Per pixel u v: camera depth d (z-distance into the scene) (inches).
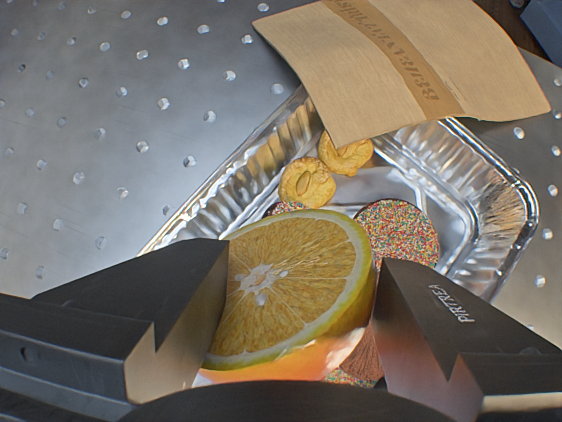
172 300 3.41
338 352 4.66
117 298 3.31
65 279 13.84
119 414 1.99
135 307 3.20
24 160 14.95
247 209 14.47
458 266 14.04
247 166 12.94
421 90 13.09
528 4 45.50
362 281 4.74
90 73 15.91
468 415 2.10
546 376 2.13
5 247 14.08
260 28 15.74
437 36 15.73
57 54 16.21
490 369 2.24
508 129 15.45
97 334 2.25
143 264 4.15
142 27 16.48
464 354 2.43
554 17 43.25
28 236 14.20
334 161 14.27
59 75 15.92
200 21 16.52
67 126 15.30
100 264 13.99
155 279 3.81
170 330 2.91
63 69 16.00
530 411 1.98
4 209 14.45
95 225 14.33
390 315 4.41
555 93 16.00
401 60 13.67
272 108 15.48
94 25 16.58
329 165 14.39
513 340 3.16
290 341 4.40
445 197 14.69
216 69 15.90
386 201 14.09
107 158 14.96
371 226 13.87
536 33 46.80
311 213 6.48
